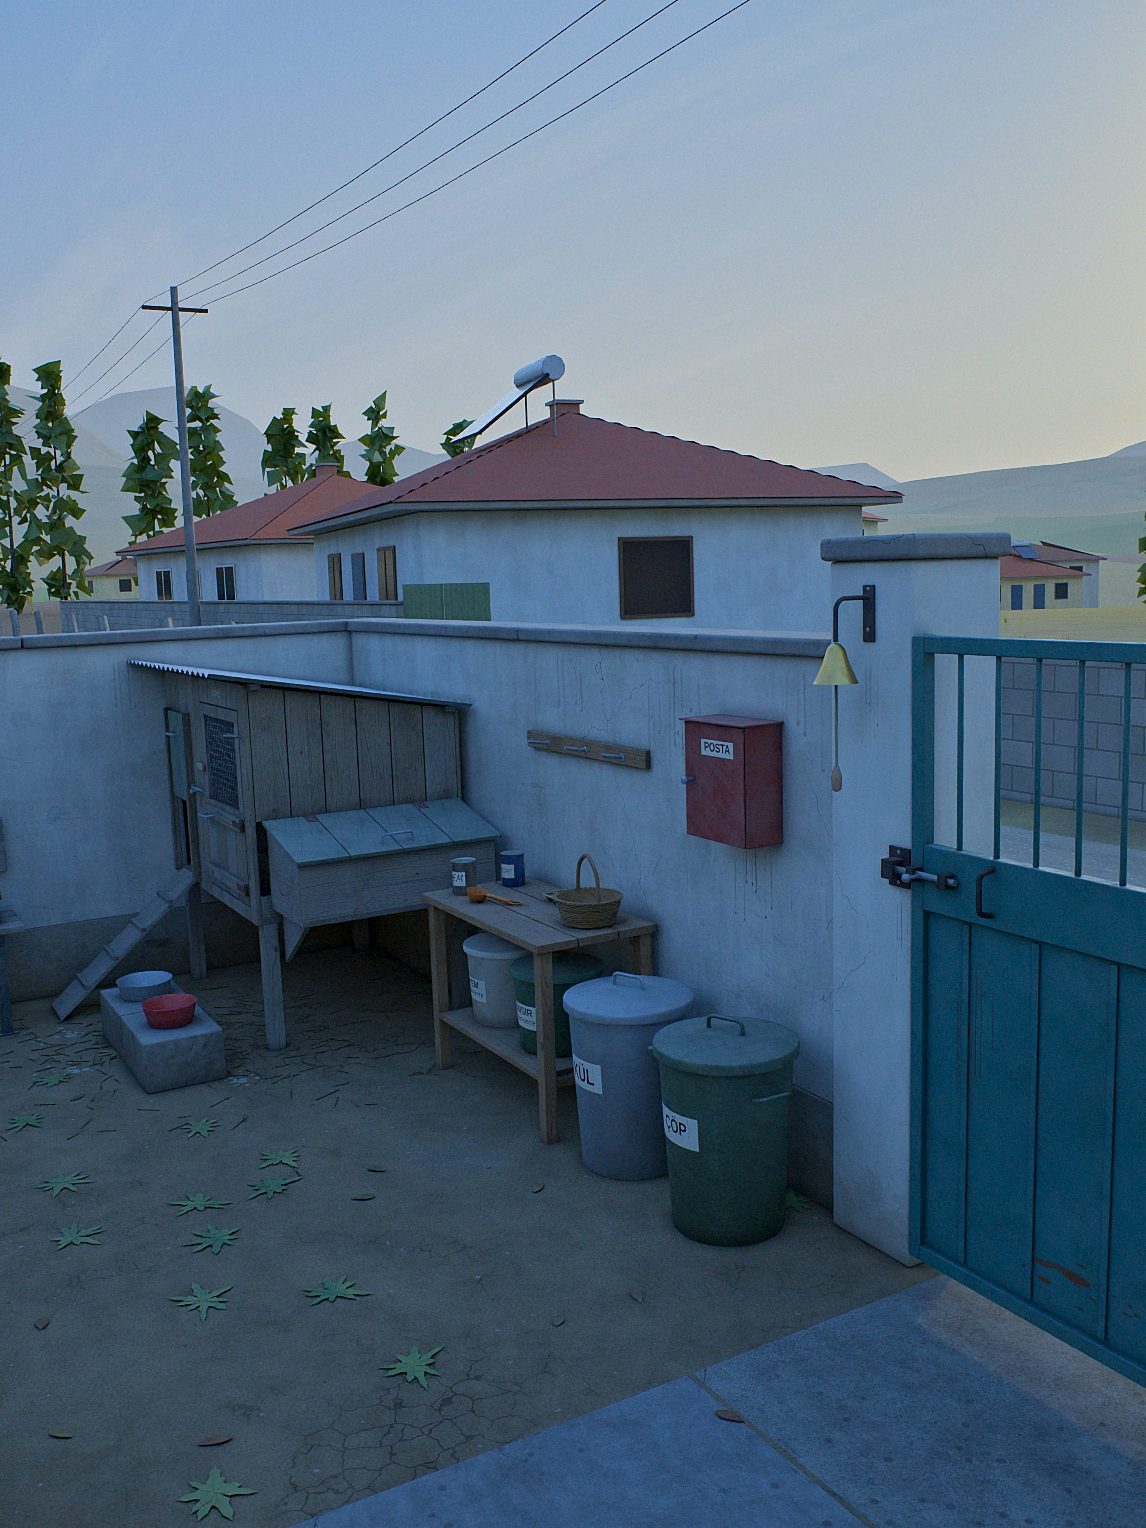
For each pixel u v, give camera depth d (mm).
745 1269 3489
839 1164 3662
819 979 3739
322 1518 2591
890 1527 2516
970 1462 2692
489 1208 3876
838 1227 3694
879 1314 3251
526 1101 4662
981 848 3425
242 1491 2671
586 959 4568
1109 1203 2882
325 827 5115
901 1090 3420
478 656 5374
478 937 4892
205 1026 4967
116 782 6073
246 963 6461
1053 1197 3024
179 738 5848
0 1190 4070
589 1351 3139
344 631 6544
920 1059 3332
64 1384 3056
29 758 5873
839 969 3584
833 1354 3091
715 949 4158
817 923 3723
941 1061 3293
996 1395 2910
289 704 5133
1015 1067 3087
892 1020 3424
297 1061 5118
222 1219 3852
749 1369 3045
